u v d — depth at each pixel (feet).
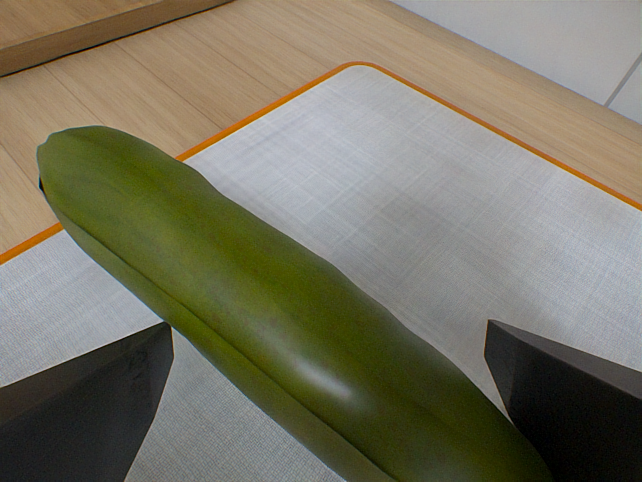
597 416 0.223
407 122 0.807
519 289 0.594
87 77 0.833
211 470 0.429
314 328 0.273
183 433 0.448
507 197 0.704
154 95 0.816
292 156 0.723
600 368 0.235
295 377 0.265
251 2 1.081
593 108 0.910
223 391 0.477
